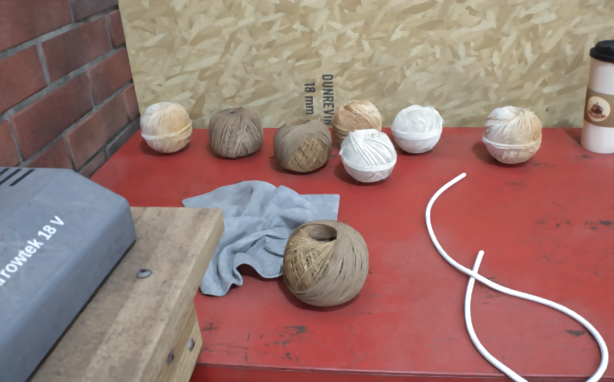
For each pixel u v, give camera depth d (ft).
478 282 1.843
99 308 0.873
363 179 2.501
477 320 1.676
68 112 2.743
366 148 2.405
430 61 3.224
